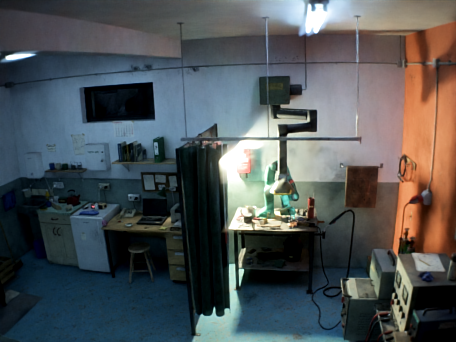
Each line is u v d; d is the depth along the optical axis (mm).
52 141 5224
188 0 2046
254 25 3363
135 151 4797
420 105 3644
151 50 3624
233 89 4584
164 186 5066
